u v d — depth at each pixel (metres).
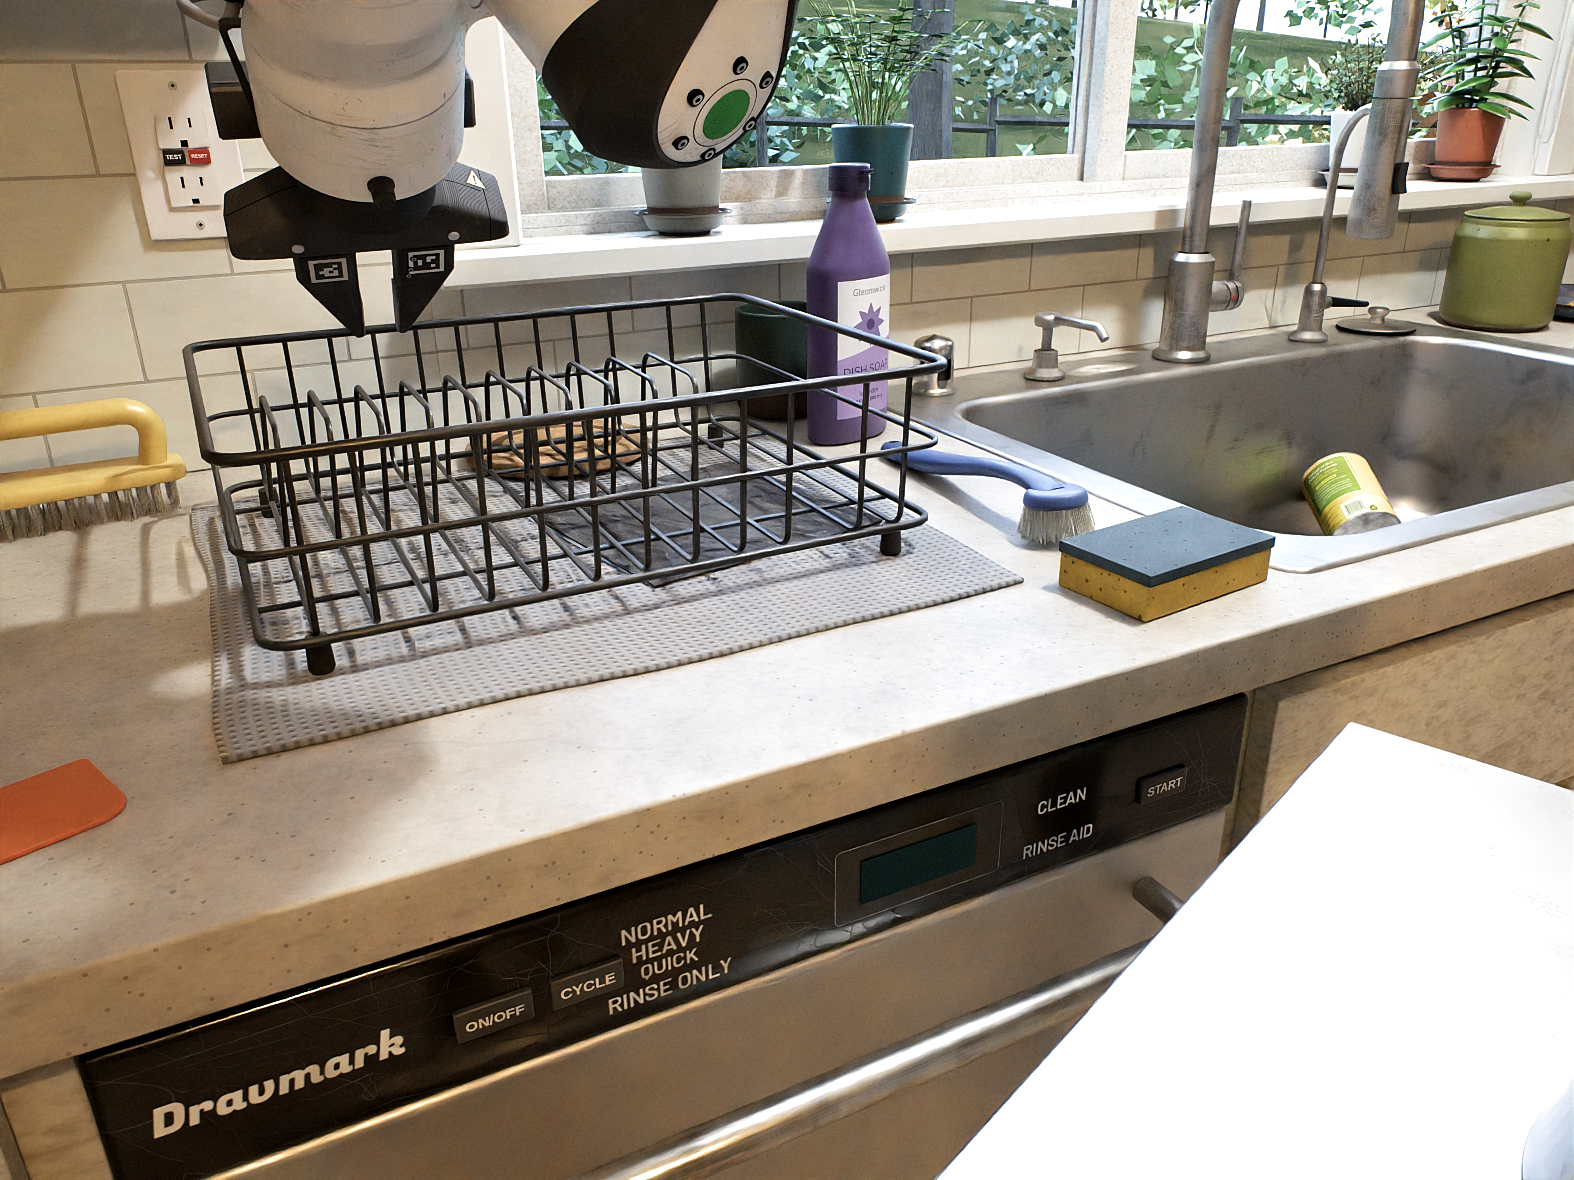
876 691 0.587
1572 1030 0.394
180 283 0.899
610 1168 0.510
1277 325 1.463
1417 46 0.994
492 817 0.489
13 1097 0.449
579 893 0.496
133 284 0.885
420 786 0.512
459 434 0.583
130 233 0.873
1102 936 0.699
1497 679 0.812
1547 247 1.361
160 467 0.839
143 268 0.884
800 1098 0.545
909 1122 0.675
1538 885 0.466
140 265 0.882
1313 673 0.737
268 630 0.658
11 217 0.836
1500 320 1.398
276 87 0.465
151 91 0.845
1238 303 1.287
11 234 0.840
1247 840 0.496
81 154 0.842
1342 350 1.345
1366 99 1.393
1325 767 0.548
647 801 0.498
